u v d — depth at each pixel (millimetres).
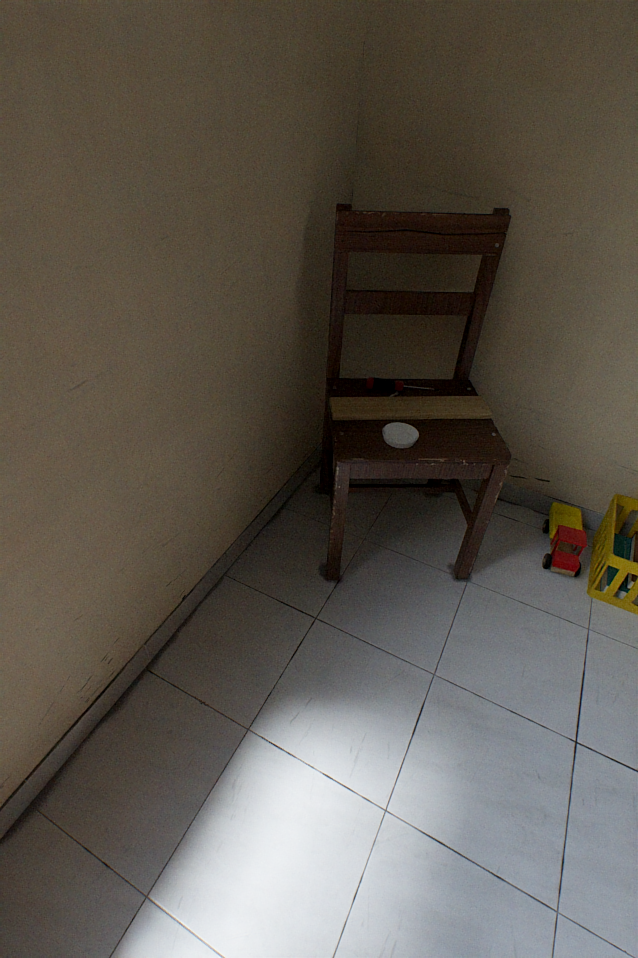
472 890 922
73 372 770
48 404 748
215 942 857
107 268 763
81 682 1037
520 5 1054
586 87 1076
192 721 1137
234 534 1455
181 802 1014
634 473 1489
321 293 1452
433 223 1196
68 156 653
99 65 650
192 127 823
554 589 1457
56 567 870
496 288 1384
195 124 826
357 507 1694
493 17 1084
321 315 1501
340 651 1283
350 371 1760
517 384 1506
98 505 913
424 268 1445
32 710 933
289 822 994
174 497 1121
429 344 1567
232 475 1329
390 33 1182
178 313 938
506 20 1077
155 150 772
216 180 913
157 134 766
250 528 1522
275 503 1633
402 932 875
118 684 1149
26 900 891
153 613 1200
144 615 1168
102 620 1033
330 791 1038
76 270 717
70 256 702
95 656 1051
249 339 1187
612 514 1451
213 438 1187
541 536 1618
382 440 1217
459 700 1195
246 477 1406
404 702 1187
